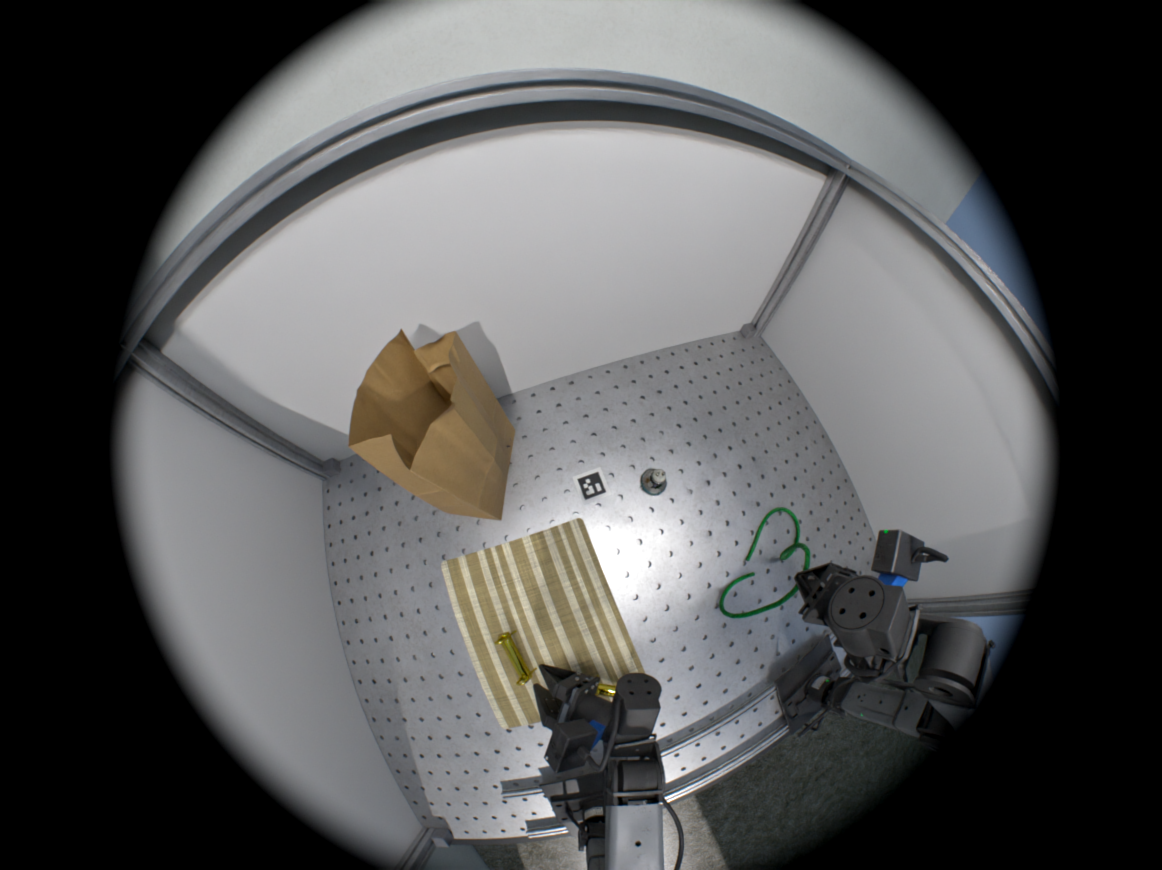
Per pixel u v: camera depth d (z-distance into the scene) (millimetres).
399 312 374
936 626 85
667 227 415
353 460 611
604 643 458
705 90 168
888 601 116
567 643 457
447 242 315
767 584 496
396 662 406
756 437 654
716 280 578
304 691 227
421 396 461
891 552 158
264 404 335
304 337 302
